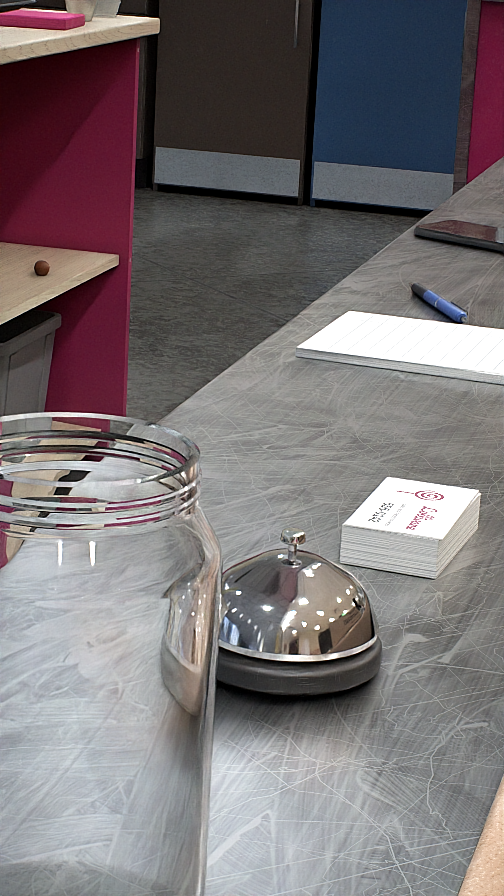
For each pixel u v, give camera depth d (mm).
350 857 709
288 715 826
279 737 804
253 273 6030
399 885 691
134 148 3853
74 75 3837
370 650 864
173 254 6254
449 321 1574
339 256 6371
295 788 760
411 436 1246
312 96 7236
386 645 906
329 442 1223
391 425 1268
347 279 1714
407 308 1613
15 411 3785
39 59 3848
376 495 1052
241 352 5044
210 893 679
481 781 775
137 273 5937
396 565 1000
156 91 7312
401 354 1425
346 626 846
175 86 7287
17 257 3826
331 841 720
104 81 3823
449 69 6996
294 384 1356
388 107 7091
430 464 1189
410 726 822
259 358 1422
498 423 1287
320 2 7174
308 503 1103
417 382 1379
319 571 857
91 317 3957
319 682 840
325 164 7207
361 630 853
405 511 1028
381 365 1413
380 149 7138
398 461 1192
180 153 7347
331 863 704
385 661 888
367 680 858
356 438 1235
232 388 1337
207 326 5307
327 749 796
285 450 1201
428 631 926
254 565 862
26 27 3436
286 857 707
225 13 7165
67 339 3984
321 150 7199
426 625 933
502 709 843
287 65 7152
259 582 851
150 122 7435
